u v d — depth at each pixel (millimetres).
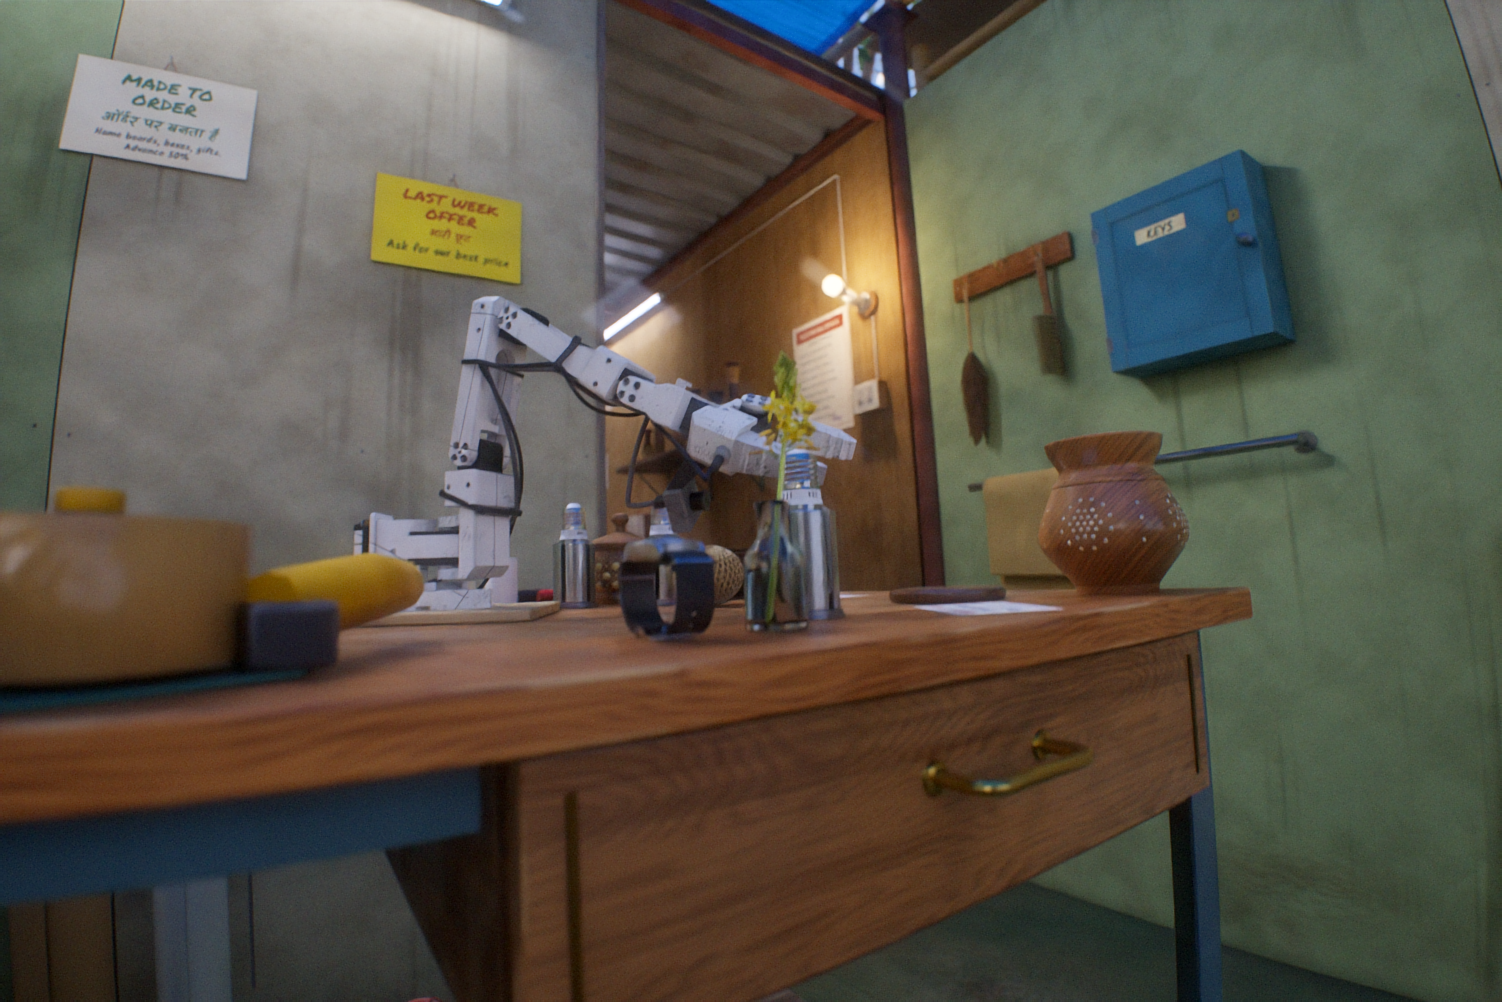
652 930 254
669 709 257
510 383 636
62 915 866
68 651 192
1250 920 1368
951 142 2158
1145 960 1388
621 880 251
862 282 2466
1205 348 1421
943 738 347
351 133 1418
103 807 166
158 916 957
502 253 1554
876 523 2356
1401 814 1175
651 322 3810
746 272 3072
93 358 1132
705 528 3249
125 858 190
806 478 470
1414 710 1175
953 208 2143
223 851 204
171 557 218
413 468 1400
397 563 355
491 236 1546
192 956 957
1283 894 1323
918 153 2271
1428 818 1139
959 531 2073
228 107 1290
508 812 246
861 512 2417
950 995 1334
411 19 1518
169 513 1166
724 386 3174
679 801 268
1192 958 515
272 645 241
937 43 2759
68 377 1108
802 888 291
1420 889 1134
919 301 2245
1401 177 1222
